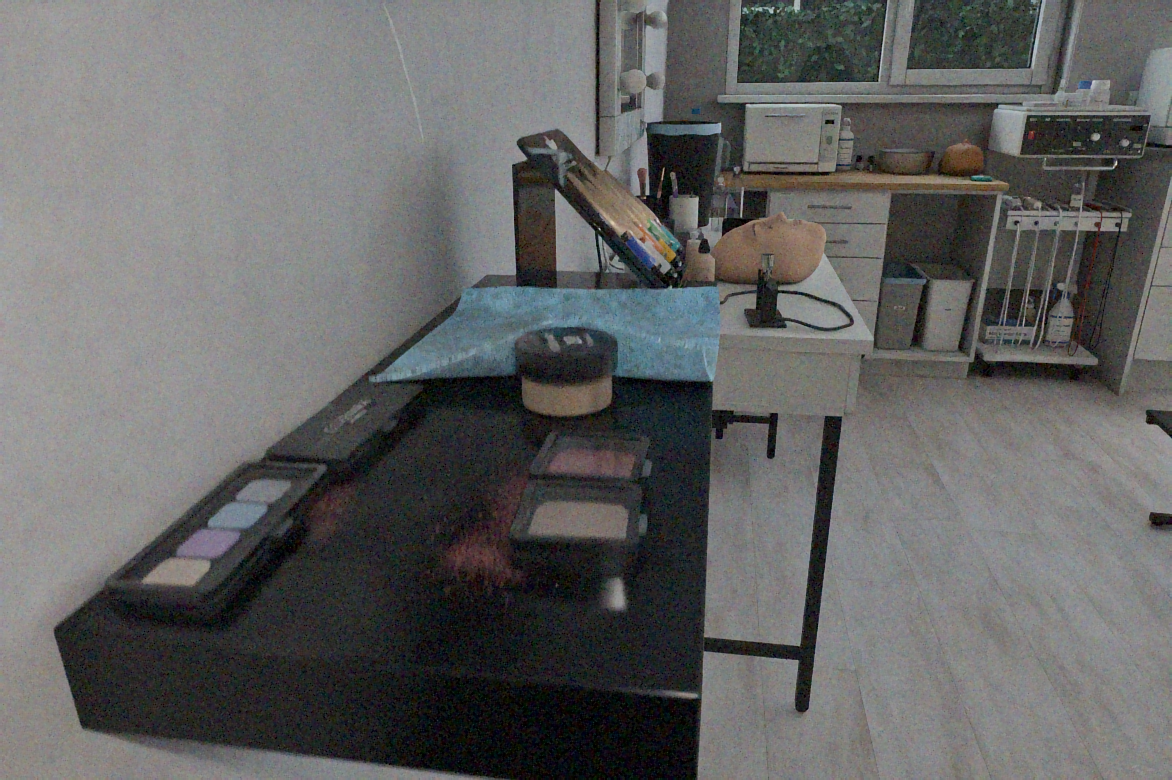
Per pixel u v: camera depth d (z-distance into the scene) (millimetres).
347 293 550
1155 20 3121
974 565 2023
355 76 546
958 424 2850
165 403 371
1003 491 2385
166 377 371
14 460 292
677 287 736
